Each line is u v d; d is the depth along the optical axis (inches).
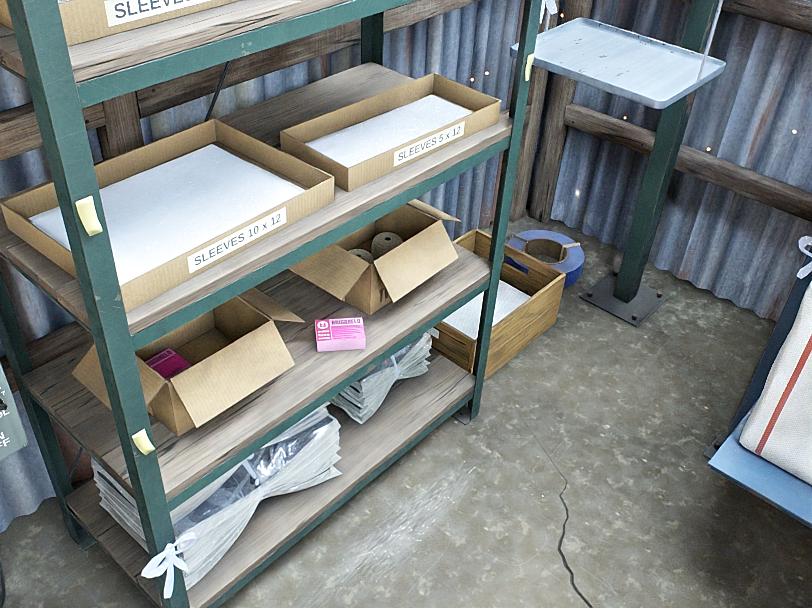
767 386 60.71
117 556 67.05
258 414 60.06
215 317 66.27
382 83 71.76
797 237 97.54
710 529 78.69
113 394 46.94
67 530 75.13
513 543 76.35
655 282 110.39
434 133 60.89
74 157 37.20
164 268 46.09
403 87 67.15
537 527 77.90
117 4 37.67
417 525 77.43
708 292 109.16
